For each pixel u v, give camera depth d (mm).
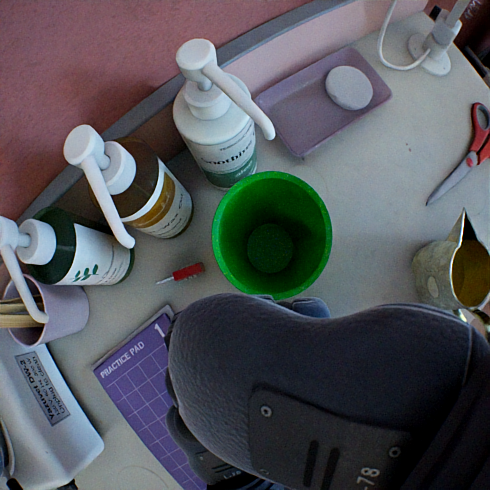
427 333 53
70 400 298
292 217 280
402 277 309
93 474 311
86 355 327
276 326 72
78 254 218
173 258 330
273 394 64
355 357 57
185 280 320
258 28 248
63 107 192
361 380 55
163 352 307
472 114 313
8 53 119
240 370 70
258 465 73
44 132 198
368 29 326
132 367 308
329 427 56
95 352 327
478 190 310
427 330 54
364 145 327
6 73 129
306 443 60
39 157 215
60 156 234
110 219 150
